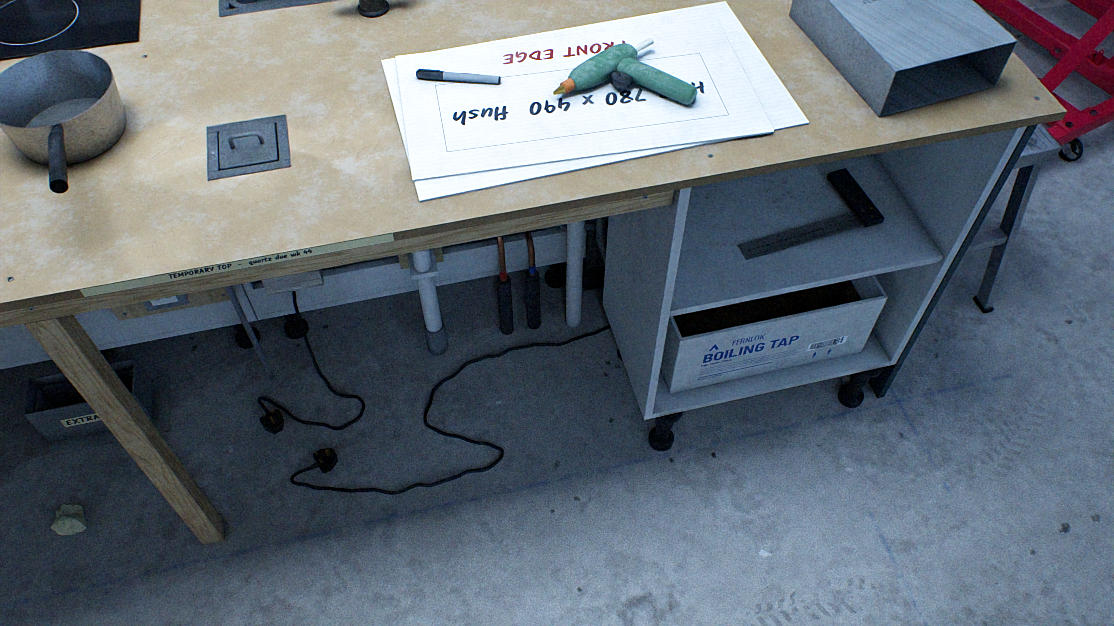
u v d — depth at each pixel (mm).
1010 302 2295
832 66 1466
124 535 1899
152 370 2156
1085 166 2606
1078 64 2480
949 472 1998
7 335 1899
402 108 1385
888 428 2067
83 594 1821
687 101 1375
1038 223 2466
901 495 1964
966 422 2077
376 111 1392
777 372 1959
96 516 1925
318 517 1926
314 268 1304
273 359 2177
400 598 1819
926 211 1729
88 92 1394
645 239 1601
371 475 1987
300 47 1490
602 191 1287
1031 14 2844
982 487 1976
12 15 1533
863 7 1415
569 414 2086
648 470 1998
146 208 1262
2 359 1953
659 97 1403
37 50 1474
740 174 1323
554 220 1353
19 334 1906
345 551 1879
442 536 1901
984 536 1906
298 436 2047
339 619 1792
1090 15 3064
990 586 1840
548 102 1394
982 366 2174
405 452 2023
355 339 2215
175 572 1850
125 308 1898
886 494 1965
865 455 2024
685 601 1818
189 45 1492
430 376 2149
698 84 1423
